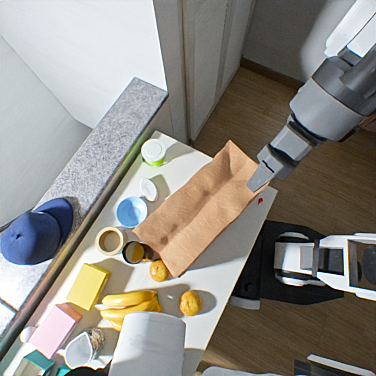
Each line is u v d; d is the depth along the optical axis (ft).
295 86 5.958
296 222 4.985
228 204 1.807
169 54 2.526
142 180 2.635
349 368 0.839
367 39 0.744
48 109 5.515
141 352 0.601
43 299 2.368
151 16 2.005
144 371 0.573
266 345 4.291
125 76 3.103
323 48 4.830
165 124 3.407
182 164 2.807
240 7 3.777
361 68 0.710
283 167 1.013
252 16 4.994
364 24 0.738
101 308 2.336
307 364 0.941
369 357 4.211
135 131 2.730
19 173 5.625
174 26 2.346
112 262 2.472
